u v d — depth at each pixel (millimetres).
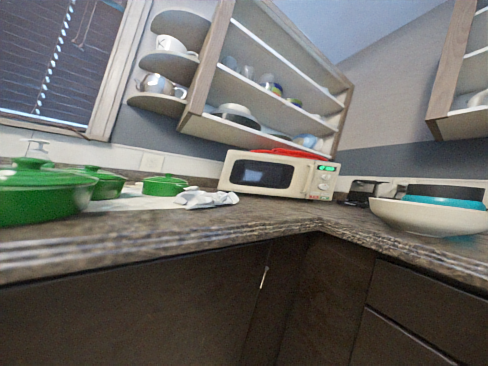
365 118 848
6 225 119
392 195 675
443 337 168
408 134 683
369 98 857
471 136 526
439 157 591
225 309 220
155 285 163
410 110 698
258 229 206
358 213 414
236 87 579
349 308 247
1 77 461
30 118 483
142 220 170
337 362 243
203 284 195
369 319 218
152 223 164
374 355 206
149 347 168
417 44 739
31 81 484
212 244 166
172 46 522
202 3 679
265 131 958
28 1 457
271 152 582
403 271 204
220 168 826
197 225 172
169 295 173
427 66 688
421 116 662
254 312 269
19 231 116
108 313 144
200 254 187
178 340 186
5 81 455
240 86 570
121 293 147
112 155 578
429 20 724
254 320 271
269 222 223
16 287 111
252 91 593
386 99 788
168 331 178
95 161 555
